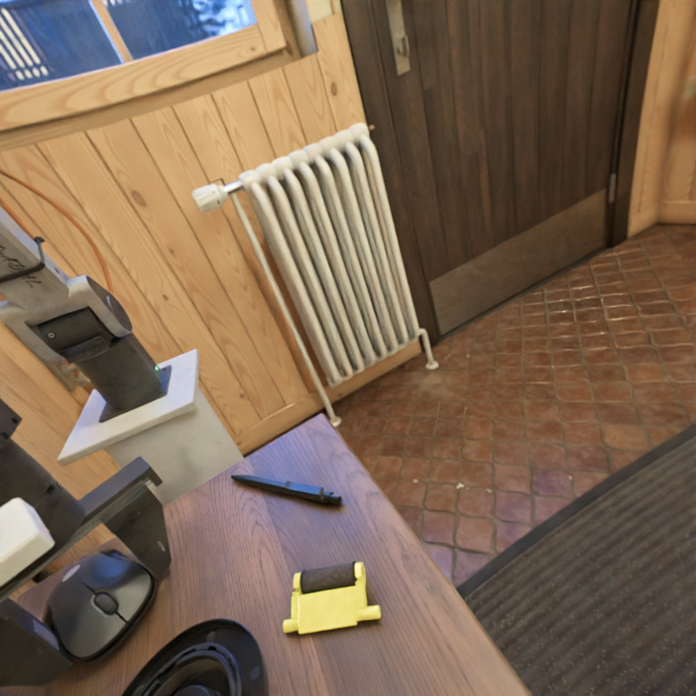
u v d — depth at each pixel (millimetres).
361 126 1098
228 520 411
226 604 345
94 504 336
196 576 374
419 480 1146
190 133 1058
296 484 404
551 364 1365
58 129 1068
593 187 1686
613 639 782
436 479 1131
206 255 1172
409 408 1390
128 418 574
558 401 1232
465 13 1245
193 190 1102
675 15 1529
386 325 1310
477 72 1319
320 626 304
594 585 845
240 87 1069
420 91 1265
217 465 654
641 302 1489
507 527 977
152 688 288
